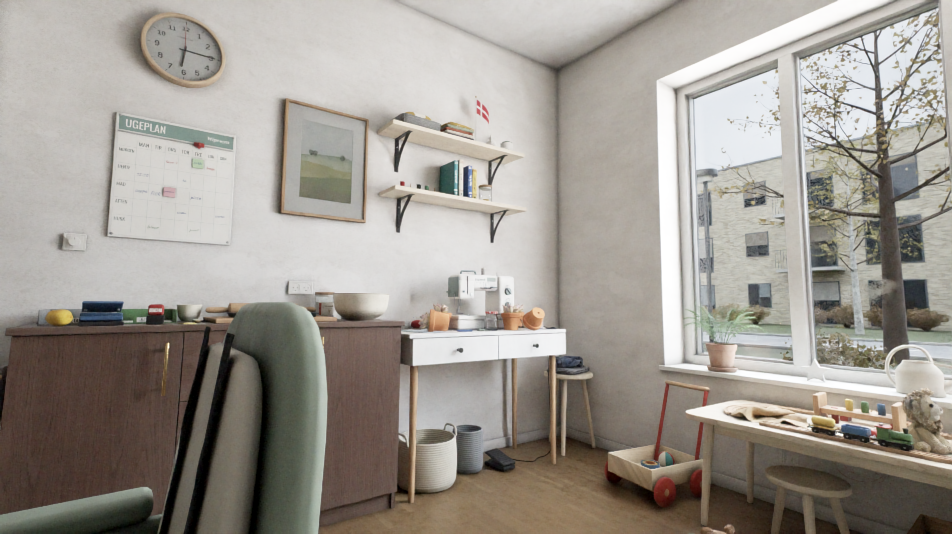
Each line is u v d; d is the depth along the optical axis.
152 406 1.540
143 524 0.430
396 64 2.650
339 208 2.374
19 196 1.712
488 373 2.871
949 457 1.389
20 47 1.746
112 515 0.412
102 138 1.858
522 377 3.029
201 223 2.019
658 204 2.690
